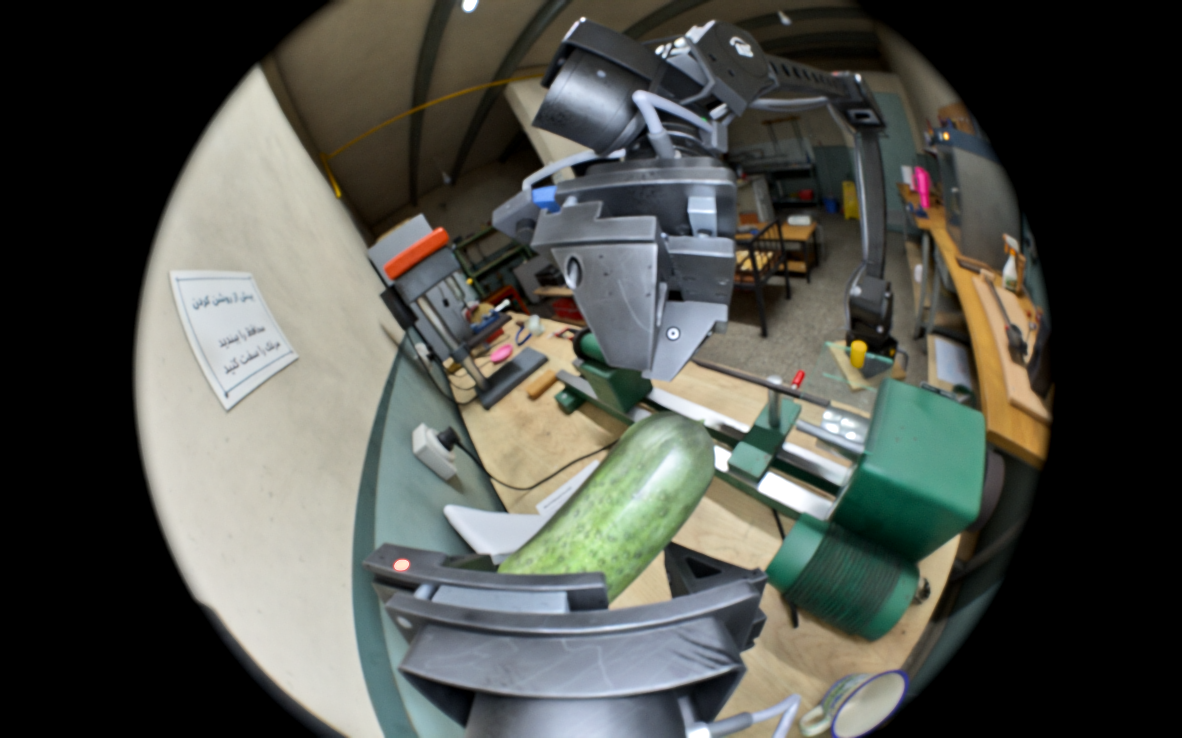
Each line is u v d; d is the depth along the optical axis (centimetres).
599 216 8.4
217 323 7.6
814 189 321.8
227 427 6.9
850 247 220.6
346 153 127.6
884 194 22.9
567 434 70.5
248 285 13.5
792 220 207.2
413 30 43.8
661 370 15.1
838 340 147.4
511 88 163.1
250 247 14.4
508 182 468.7
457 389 127.1
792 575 17.3
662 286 10.1
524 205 16.4
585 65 7.6
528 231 17.5
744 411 52.3
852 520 17.6
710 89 8.7
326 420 21.9
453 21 53.3
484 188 447.8
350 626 7.5
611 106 9.4
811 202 380.1
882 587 9.8
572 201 9.7
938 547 7.4
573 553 10.0
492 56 116.0
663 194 8.6
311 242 41.5
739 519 36.9
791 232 198.1
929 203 70.8
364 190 219.5
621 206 9.9
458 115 196.0
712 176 7.2
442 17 40.9
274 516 8.0
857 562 13.4
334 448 20.5
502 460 72.9
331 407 24.4
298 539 9.0
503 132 315.5
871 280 30.9
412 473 35.0
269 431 11.8
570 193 9.5
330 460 18.7
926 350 93.5
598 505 11.1
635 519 10.5
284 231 26.6
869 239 29.0
